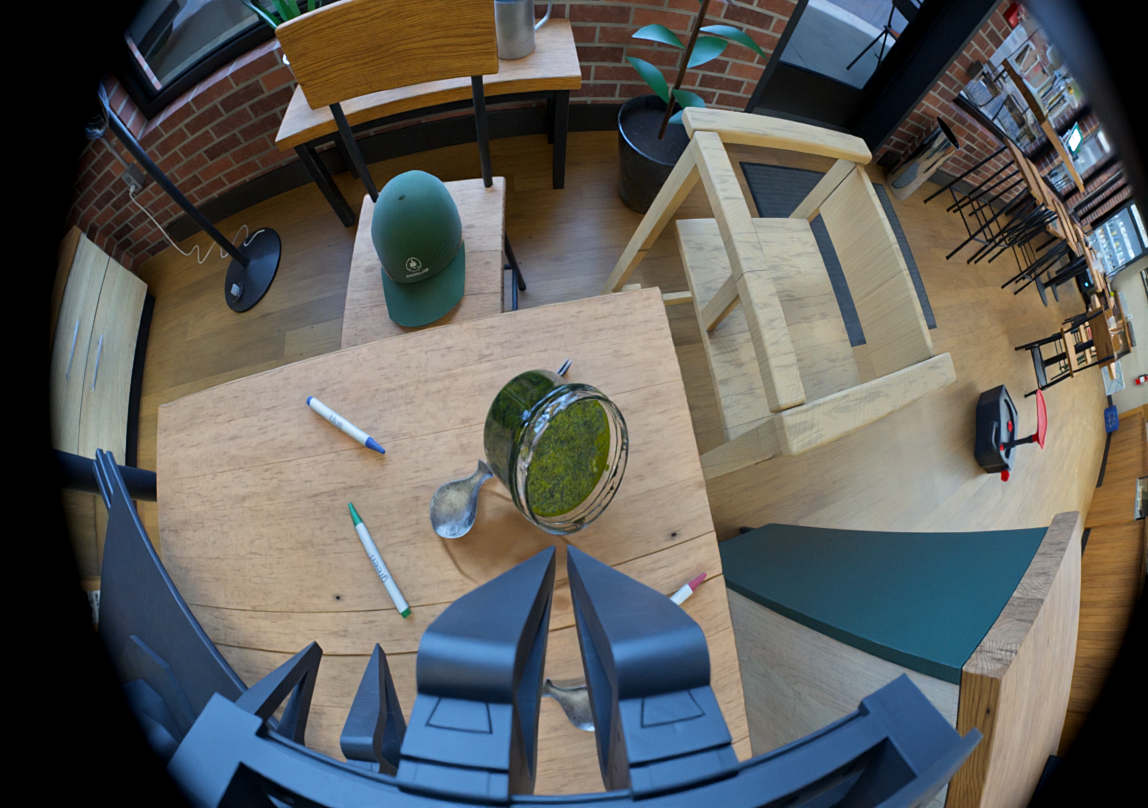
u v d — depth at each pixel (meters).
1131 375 1.996
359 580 0.223
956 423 1.306
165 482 0.185
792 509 1.061
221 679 0.134
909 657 0.222
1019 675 0.123
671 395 0.304
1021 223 1.299
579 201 1.215
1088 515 1.551
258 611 0.190
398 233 0.497
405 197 0.501
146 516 0.592
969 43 0.818
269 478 0.224
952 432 1.286
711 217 1.296
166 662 0.111
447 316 0.577
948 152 1.227
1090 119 0.860
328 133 0.692
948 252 1.646
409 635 0.220
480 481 0.260
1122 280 2.071
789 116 1.590
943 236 1.677
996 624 0.173
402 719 0.135
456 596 0.236
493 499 0.260
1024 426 1.472
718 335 0.532
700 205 1.302
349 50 0.339
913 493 1.160
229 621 0.176
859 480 1.129
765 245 0.596
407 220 0.498
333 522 0.230
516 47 0.757
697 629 0.063
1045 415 0.991
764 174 1.412
